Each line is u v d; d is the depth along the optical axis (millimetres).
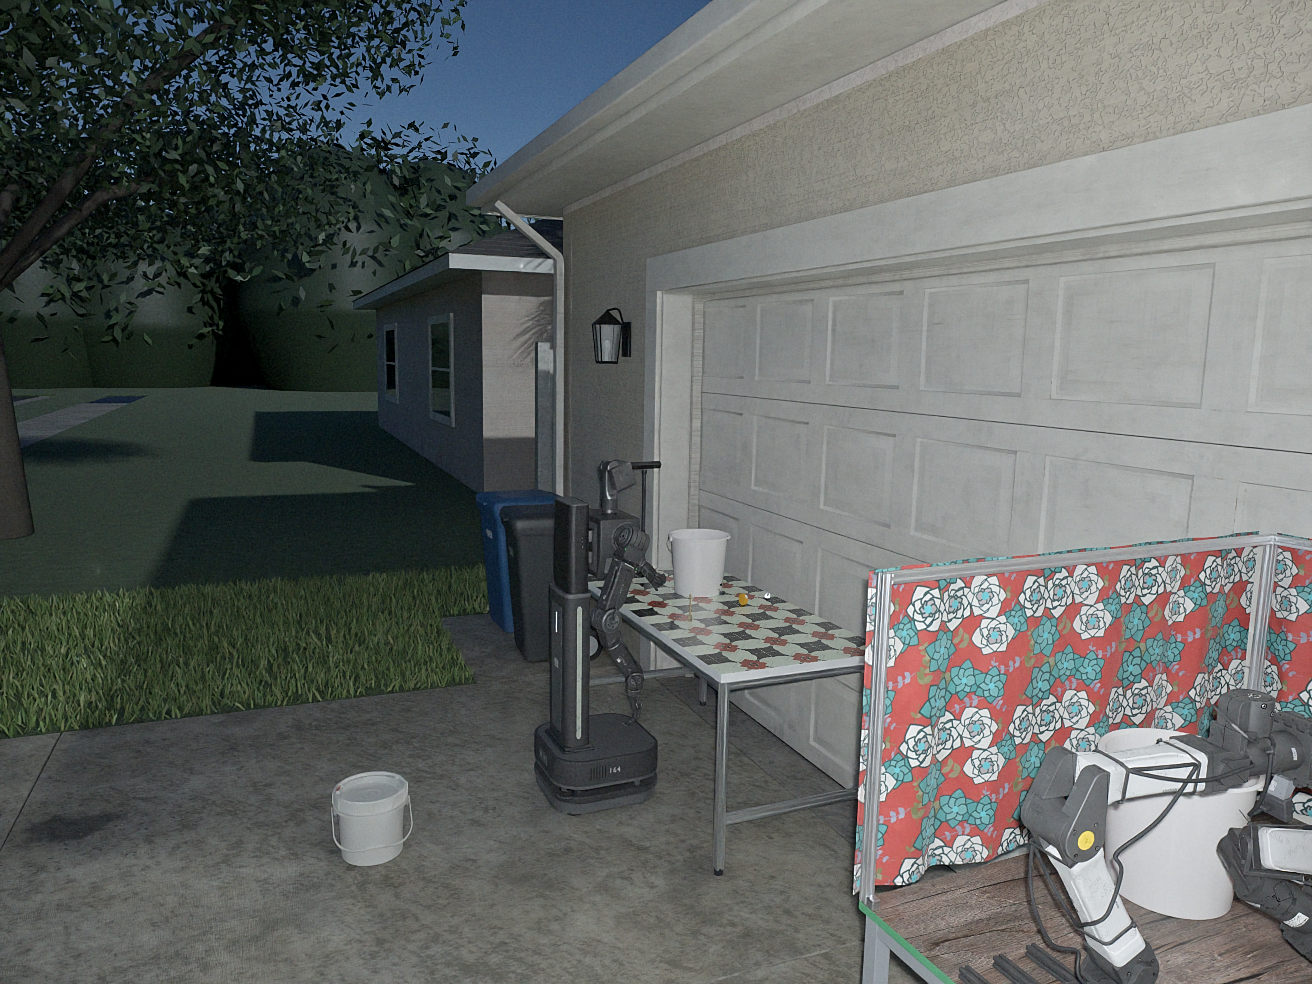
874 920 1694
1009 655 1826
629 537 3491
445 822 3606
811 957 2835
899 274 3373
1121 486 2594
